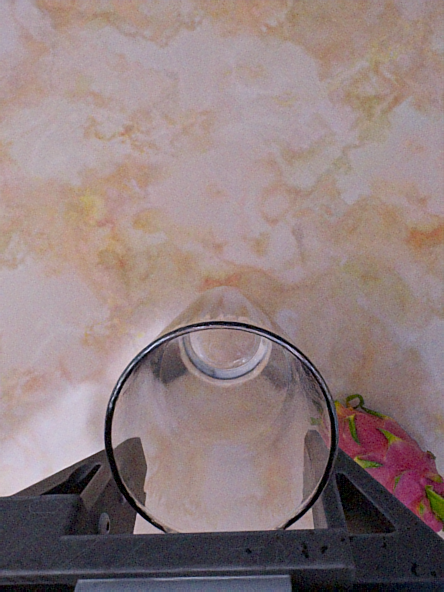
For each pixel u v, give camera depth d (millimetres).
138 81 437
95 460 121
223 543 80
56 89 435
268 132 431
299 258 416
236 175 425
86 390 398
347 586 78
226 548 79
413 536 102
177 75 438
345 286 413
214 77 438
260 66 440
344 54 443
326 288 413
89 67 438
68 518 87
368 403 400
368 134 432
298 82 438
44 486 108
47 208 419
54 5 446
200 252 416
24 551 81
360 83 439
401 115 435
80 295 409
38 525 86
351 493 118
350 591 79
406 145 431
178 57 440
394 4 450
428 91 439
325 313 410
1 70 436
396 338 407
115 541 82
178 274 413
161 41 442
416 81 440
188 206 421
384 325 409
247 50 442
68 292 409
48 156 426
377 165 428
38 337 404
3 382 398
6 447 391
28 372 400
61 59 439
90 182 423
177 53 441
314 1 450
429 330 409
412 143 432
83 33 442
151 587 76
